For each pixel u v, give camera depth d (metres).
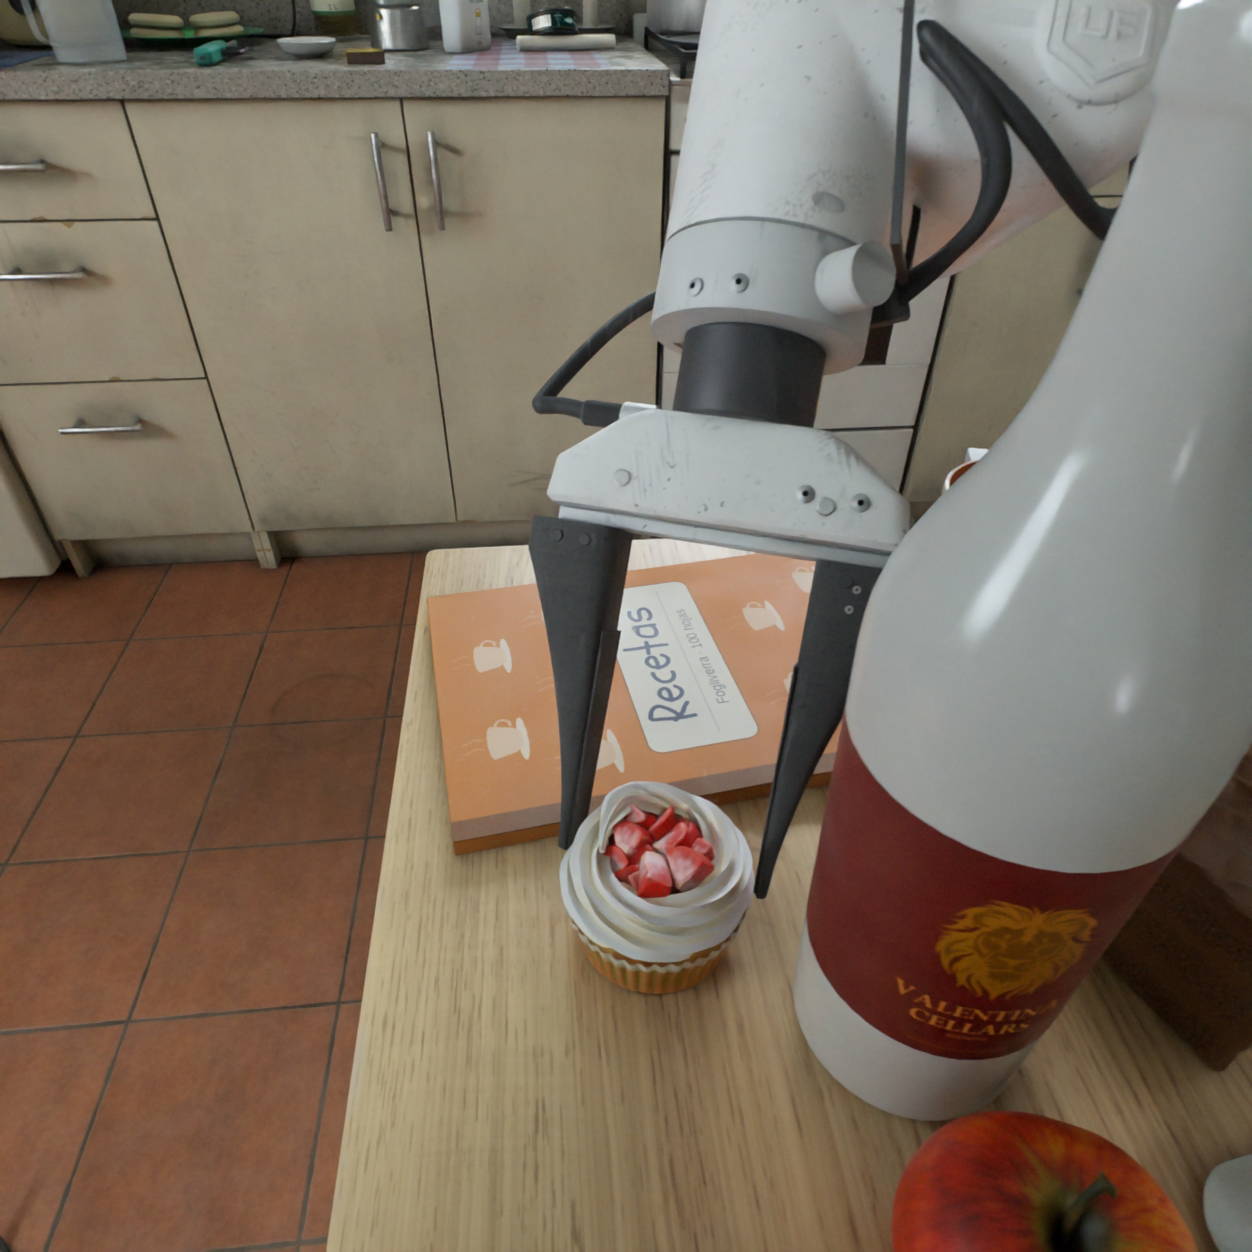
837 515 0.278
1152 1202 0.197
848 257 0.255
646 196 1.391
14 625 1.630
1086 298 0.148
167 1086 0.977
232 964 1.094
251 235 1.370
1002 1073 0.245
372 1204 0.247
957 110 0.266
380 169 1.291
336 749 1.385
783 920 0.319
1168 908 0.274
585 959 0.307
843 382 1.637
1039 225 1.480
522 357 1.537
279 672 1.530
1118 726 0.155
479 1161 0.256
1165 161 0.128
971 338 1.597
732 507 0.286
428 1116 0.265
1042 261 1.520
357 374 1.527
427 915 0.320
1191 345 0.134
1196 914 0.265
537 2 1.670
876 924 0.218
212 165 1.305
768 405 0.280
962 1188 0.202
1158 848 0.176
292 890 1.179
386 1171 0.253
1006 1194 0.198
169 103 1.251
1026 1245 0.191
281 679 1.516
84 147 1.274
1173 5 0.259
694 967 0.285
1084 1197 0.194
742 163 0.268
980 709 0.165
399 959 0.306
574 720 0.307
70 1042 1.015
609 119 1.318
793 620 0.446
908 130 0.273
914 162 0.291
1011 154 0.255
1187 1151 0.259
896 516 0.275
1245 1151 0.259
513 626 0.441
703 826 0.297
